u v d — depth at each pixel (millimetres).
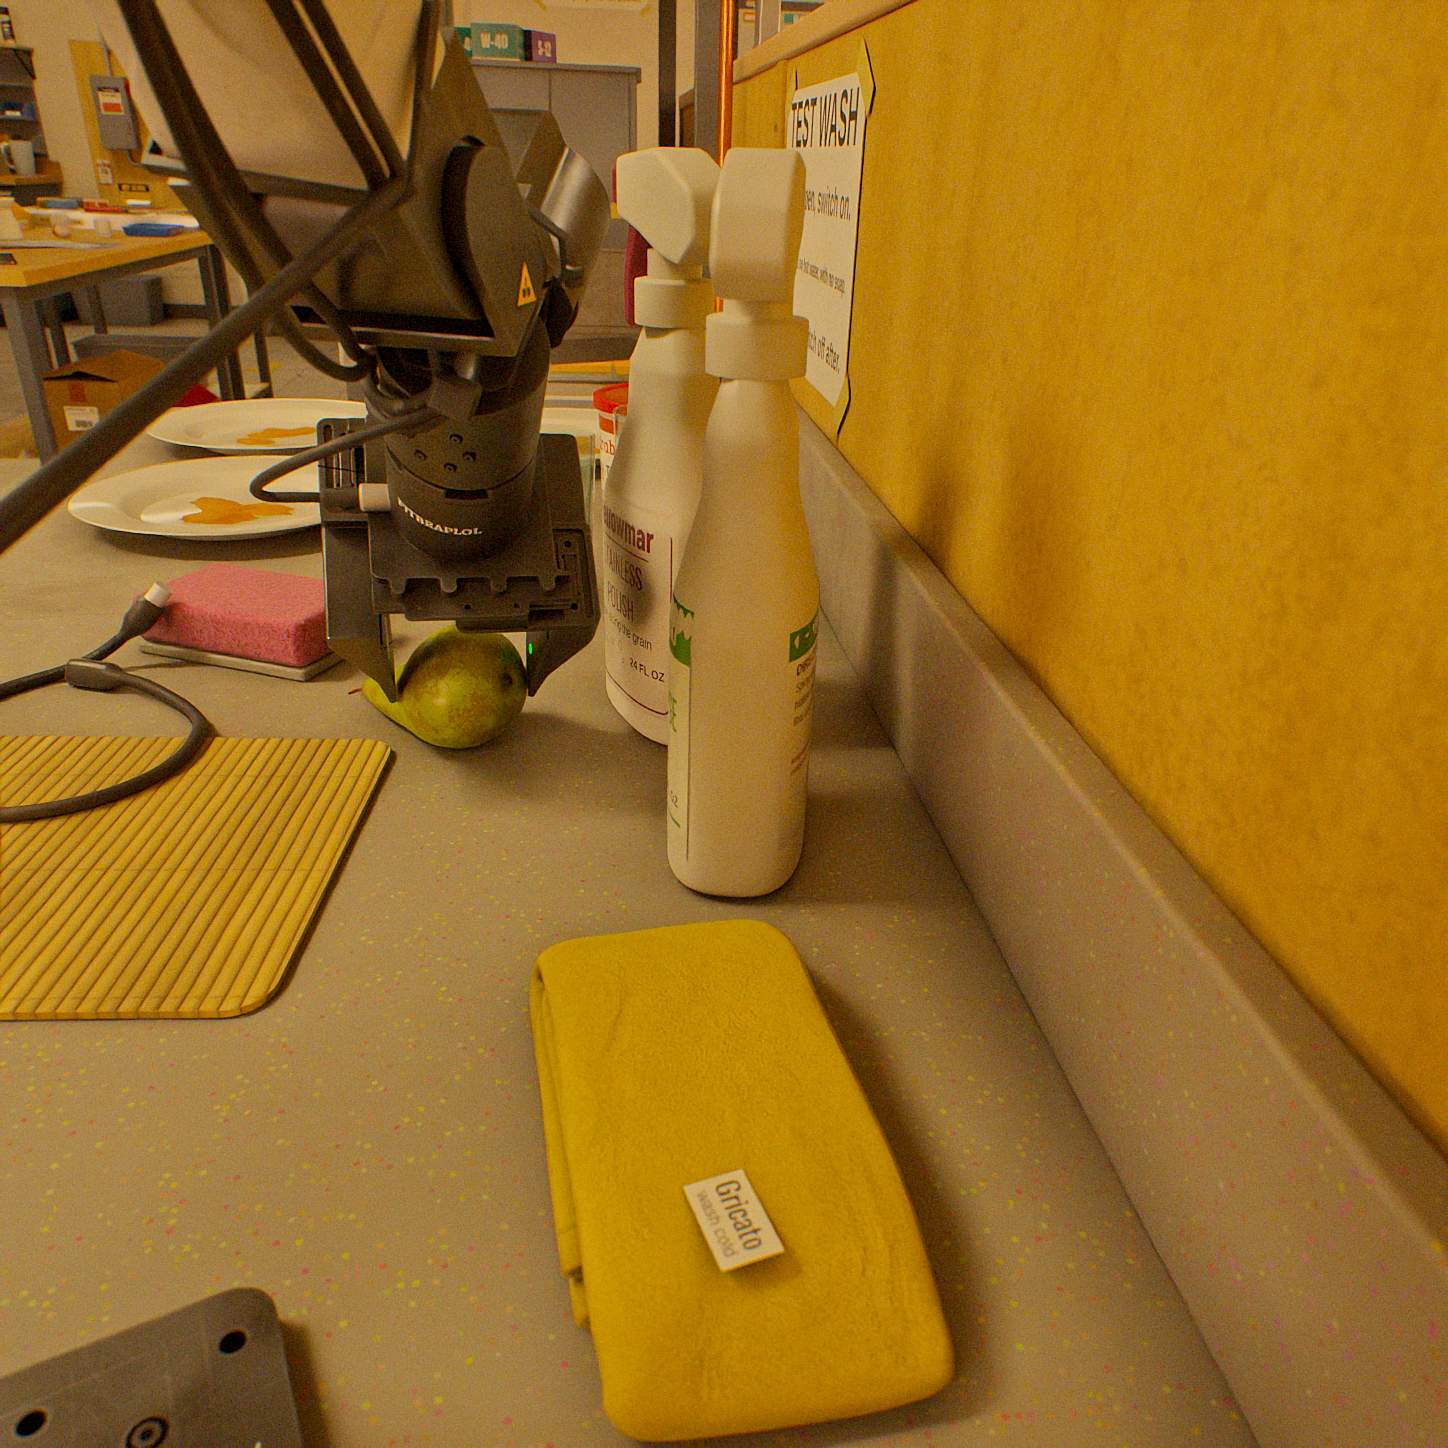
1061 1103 361
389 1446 260
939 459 567
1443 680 233
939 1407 272
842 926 441
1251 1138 264
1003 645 464
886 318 664
